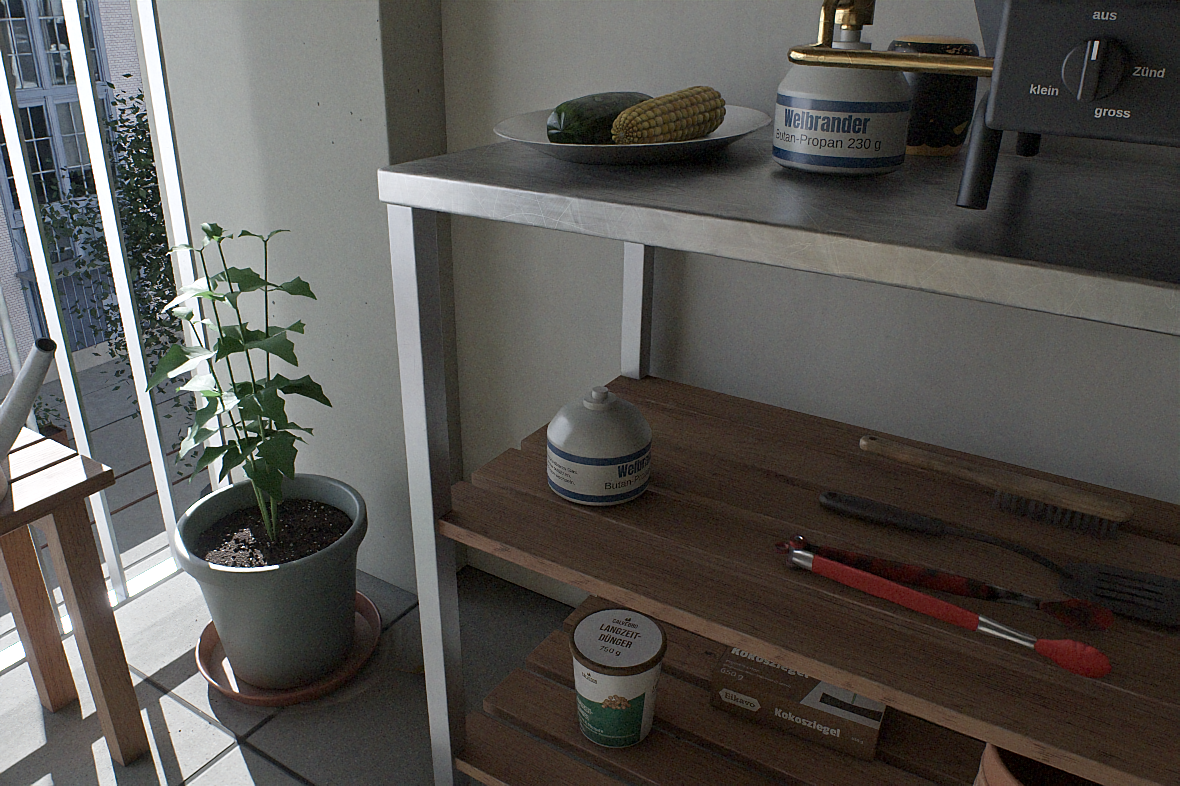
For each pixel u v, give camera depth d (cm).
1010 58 50.5
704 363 119.3
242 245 144.0
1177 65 46.3
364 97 119.4
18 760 116.1
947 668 68.7
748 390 117.2
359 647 138.6
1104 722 63.2
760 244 59.0
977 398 101.5
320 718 124.9
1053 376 96.2
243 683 130.7
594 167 75.7
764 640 71.8
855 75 67.6
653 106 78.6
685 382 122.0
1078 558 82.8
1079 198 67.2
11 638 138.7
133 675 131.9
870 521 88.2
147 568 156.8
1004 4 49.9
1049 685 66.8
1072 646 67.1
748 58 102.2
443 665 94.9
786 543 81.5
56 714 124.0
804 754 101.7
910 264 54.2
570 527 86.9
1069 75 47.5
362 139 122.1
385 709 126.7
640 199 64.1
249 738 121.1
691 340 119.2
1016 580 79.2
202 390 120.3
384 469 143.9
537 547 83.7
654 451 101.5
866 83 67.5
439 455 85.9
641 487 91.5
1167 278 47.8
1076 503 85.2
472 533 86.1
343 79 120.3
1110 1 47.1
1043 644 68.4
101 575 106.9
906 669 68.6
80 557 103.9
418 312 78.8
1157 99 47.3
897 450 93.9
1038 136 79.4
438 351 82.3
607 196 64.9
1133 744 61.2
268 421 124.4
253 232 141.4
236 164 138.0
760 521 89.7
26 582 116.7
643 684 98.7
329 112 123.7
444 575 91.1
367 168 123.5
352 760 118.0
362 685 131.1
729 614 74.8
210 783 113.8
